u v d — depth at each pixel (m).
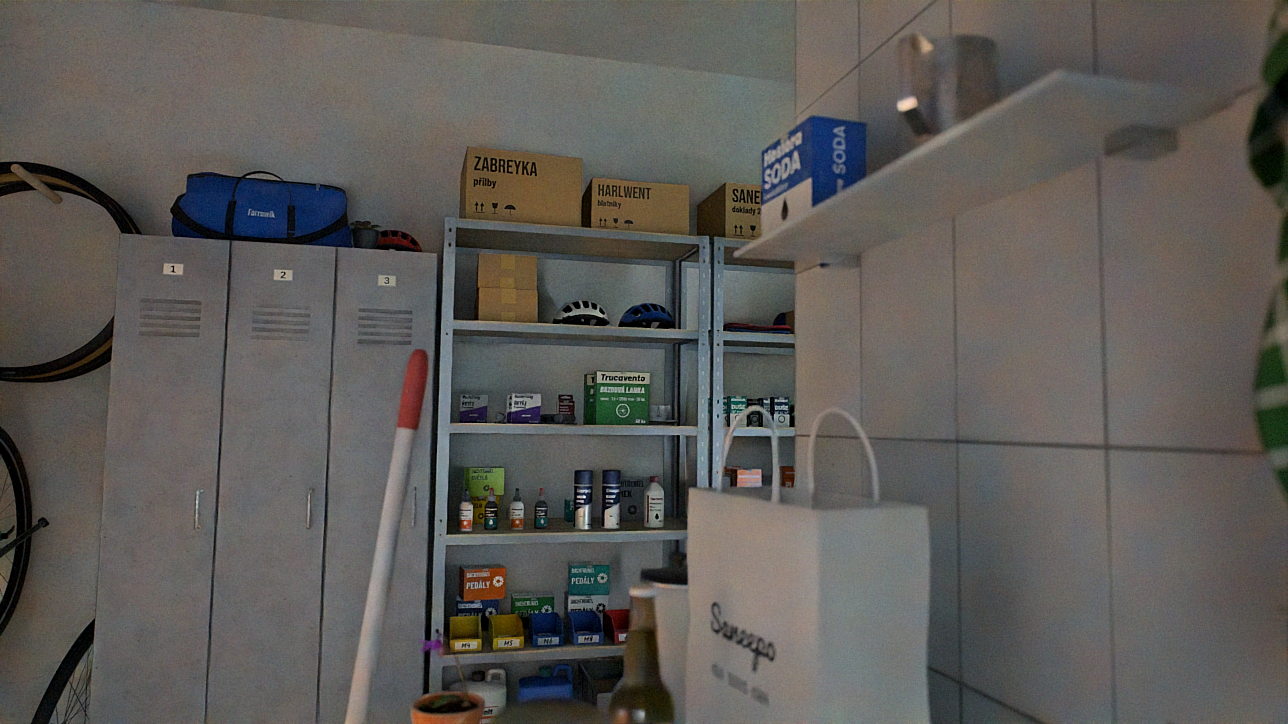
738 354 3.404
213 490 2.392
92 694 2.280
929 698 0.902
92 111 2.865
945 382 0.892
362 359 2.521
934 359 0.913
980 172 0.732
